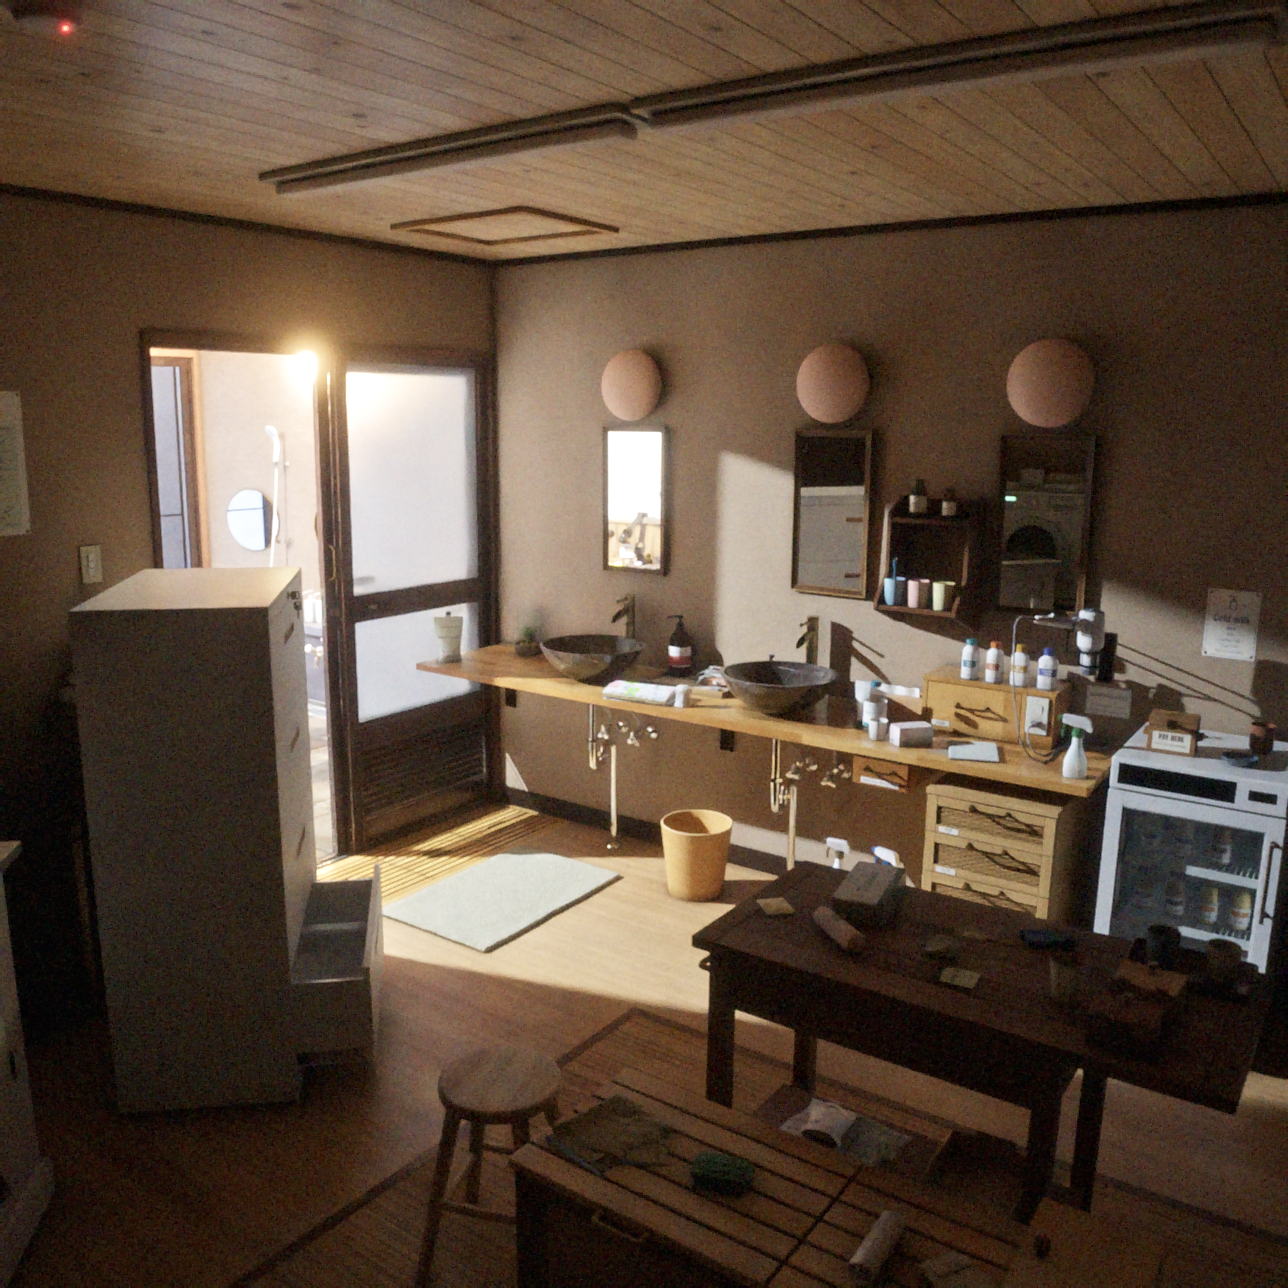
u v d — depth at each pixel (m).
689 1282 1.863
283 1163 2.687
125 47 1.995
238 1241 2.418
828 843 3.848
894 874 2.518
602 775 4.924
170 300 3.646
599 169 3.036
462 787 5.123
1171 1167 2.686
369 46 2.013
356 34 1.947
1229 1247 2.408
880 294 3.867
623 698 4.125
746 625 4.384
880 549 4.013
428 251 4.524
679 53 2.050
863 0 1.768
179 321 3.682
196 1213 2.502
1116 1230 1.729
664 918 4.078
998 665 3.644
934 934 2.336
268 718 2.723
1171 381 3.375
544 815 5.129
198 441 7.634
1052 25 1.855
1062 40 1.865
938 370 3.791
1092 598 3.611
